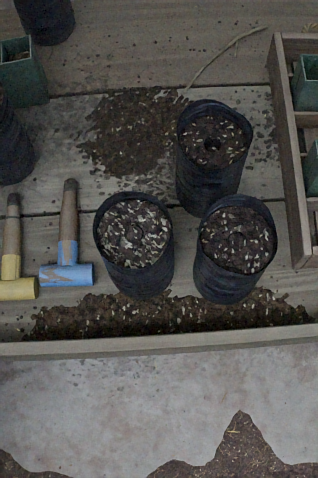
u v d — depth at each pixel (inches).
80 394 50.70
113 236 23.30
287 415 50.01
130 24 33.98
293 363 51.48
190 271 29.16
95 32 33.81
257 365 51.46
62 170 30.93
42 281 27.98
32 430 49.64
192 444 49.30
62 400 50.52
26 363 51.55
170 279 28.14
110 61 33.11
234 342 25.36
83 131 31.56
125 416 50.10
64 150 31.31
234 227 23.26
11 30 34.01
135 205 23.54
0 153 26.75
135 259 22.92
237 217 23.44
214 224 23.29
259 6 34.46
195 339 25.36
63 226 28.85
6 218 29.18
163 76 32.74
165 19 34.09
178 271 29.16
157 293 27.73
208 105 24.50
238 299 27.20
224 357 51.72
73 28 33.47
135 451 49.12
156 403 50.46
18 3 29.49
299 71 27.47
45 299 28.73
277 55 29.83
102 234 23.21
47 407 50.31
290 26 33.96
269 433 49.59
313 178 26.23
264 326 28.24
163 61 33.08
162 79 32.68
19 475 48.49
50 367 51.45
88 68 32.97
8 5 64.52
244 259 22.94
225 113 24.92
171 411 50.23
